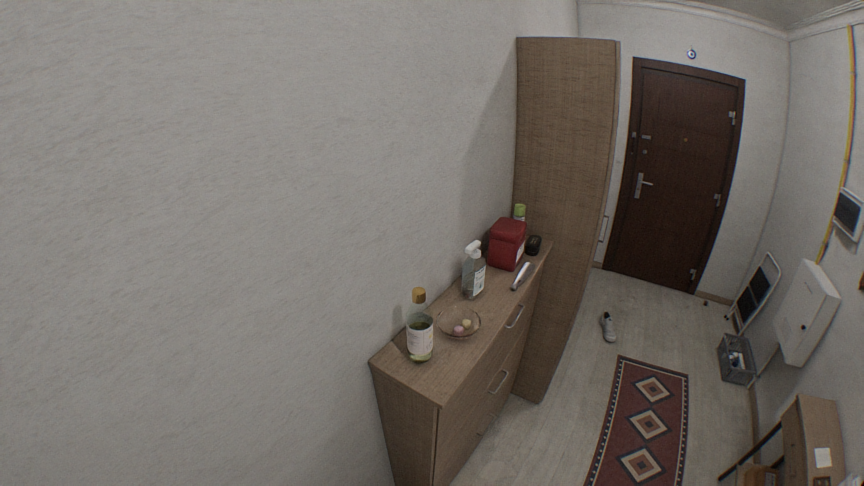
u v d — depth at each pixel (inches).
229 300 16.76
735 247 71.63
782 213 48.59
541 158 46.93
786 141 45.69
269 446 21.07
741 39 47.55
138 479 11.46
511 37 40.28
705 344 65.78
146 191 11.86
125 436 11.23
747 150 60.06
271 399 20.60
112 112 9.60
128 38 9.04
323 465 27.66
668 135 80.50
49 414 7.27
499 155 44.31
